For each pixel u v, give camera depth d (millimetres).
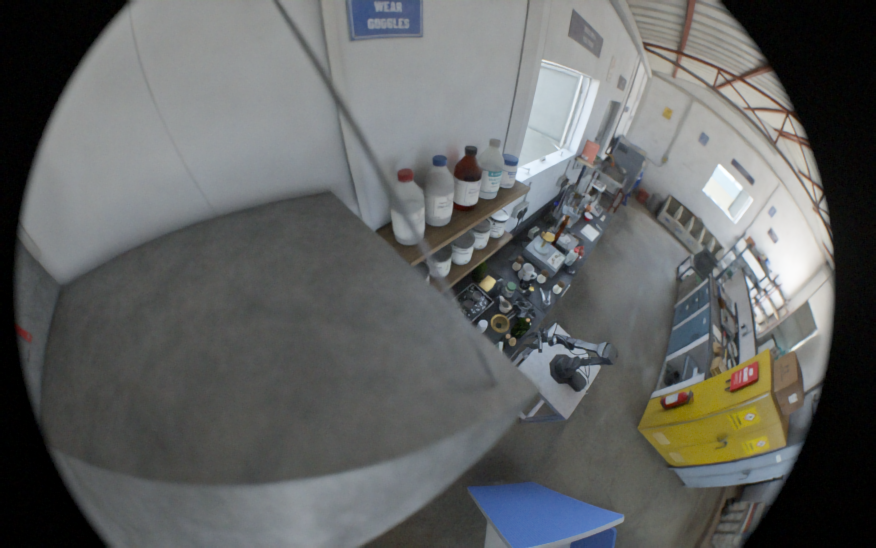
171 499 74
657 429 1257
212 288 258
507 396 274
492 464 1589
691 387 1129
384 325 308
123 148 125
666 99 2081
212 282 264
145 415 108
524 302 1465
